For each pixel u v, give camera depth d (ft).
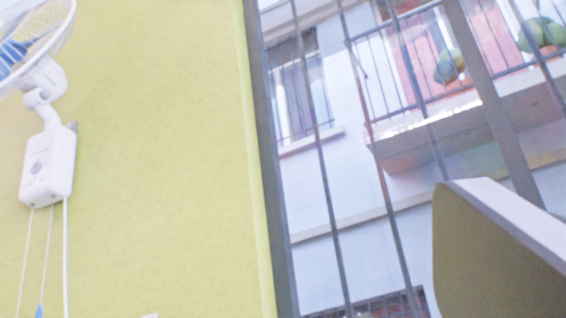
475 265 0.229
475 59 3.728
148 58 5.040
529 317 0.189
